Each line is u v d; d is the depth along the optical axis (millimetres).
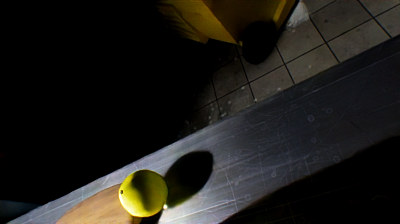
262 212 248
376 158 211
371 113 227
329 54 1137
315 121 253
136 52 2162
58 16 2355
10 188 1728
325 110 251
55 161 2232
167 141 1518
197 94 1528
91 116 2176
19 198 1745
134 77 2021
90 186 428
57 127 2482
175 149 348
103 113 2080
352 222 204
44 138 2557
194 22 1260
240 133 298
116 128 1885
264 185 257
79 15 2531
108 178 409
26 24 2302
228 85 1413
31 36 2575
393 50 237
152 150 1564
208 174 301
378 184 204
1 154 1772
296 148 253
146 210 282
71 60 2567
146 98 1815
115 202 340
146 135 1653
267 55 1337
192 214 293
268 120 283
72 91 2614
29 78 2741
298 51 1237
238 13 1143
